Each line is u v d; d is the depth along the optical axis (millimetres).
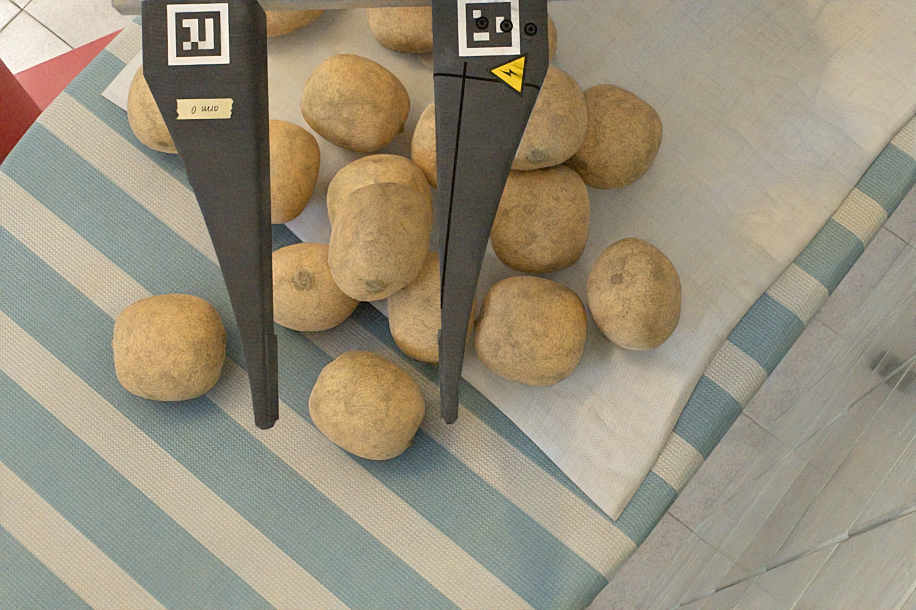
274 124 557
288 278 524
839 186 584
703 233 578
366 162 547
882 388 720
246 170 364
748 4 615
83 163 595
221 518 542
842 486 595
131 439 553
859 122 594
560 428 551
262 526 540
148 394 536
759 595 591
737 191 584
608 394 555
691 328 564
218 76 363
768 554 665
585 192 551
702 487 1419
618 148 549
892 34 608
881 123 594
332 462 549
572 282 572
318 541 538
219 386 560
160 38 364
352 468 548
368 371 514
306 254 529
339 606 529
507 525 539
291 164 550
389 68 608
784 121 595
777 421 1385
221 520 542
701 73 604
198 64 363
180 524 541
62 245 582
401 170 544
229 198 364
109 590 533
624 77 604
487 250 577
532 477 545
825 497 621
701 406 554
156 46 364
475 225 363
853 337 1223
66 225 586
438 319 521
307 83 569
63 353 566
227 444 552
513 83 363
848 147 590
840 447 705
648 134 557
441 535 538
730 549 869
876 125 593
